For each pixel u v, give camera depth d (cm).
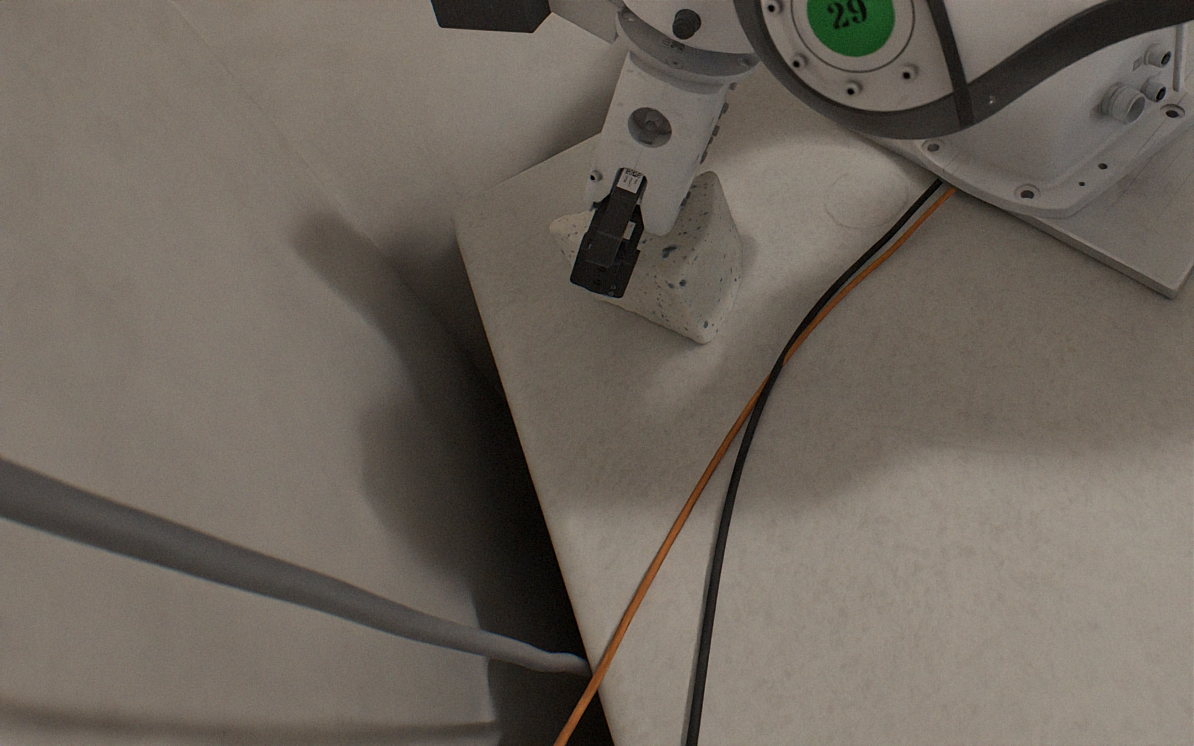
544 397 41.9
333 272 49.2
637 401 40.9
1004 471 35.2
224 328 33.0
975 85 19.1
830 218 50.3
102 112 32.8
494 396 73.7
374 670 30.4
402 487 42.0
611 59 67.7
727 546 34.1
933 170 50.8
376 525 36.8
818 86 19.8
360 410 42.0
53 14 33.2
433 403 54.7
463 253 53.0
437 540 42.7
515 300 48.1
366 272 55.8
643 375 42.2
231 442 29.2
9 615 17.4
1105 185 47.1
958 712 28.2
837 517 34.5
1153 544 31.8
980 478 35.1
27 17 31.2
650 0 30.5
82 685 18.3
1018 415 37.3
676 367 42.4
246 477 28.9
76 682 18.2
